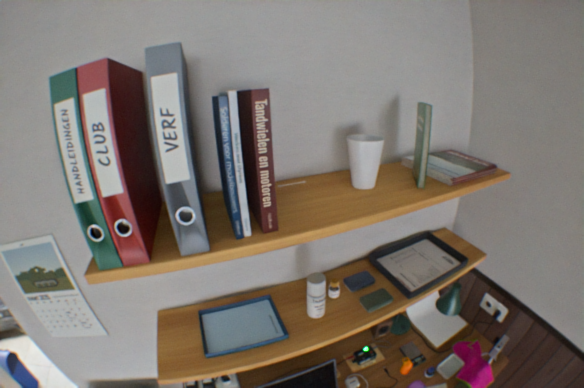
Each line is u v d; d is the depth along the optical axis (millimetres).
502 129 773
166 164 327
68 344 593
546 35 444
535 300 666
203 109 553
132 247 346
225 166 378
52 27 306
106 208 310
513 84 665
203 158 596
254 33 525
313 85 629
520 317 727
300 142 675
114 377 725
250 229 461
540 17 431
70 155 261
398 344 1008
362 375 883
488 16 644
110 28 387
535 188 671
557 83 480
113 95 274
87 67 231
